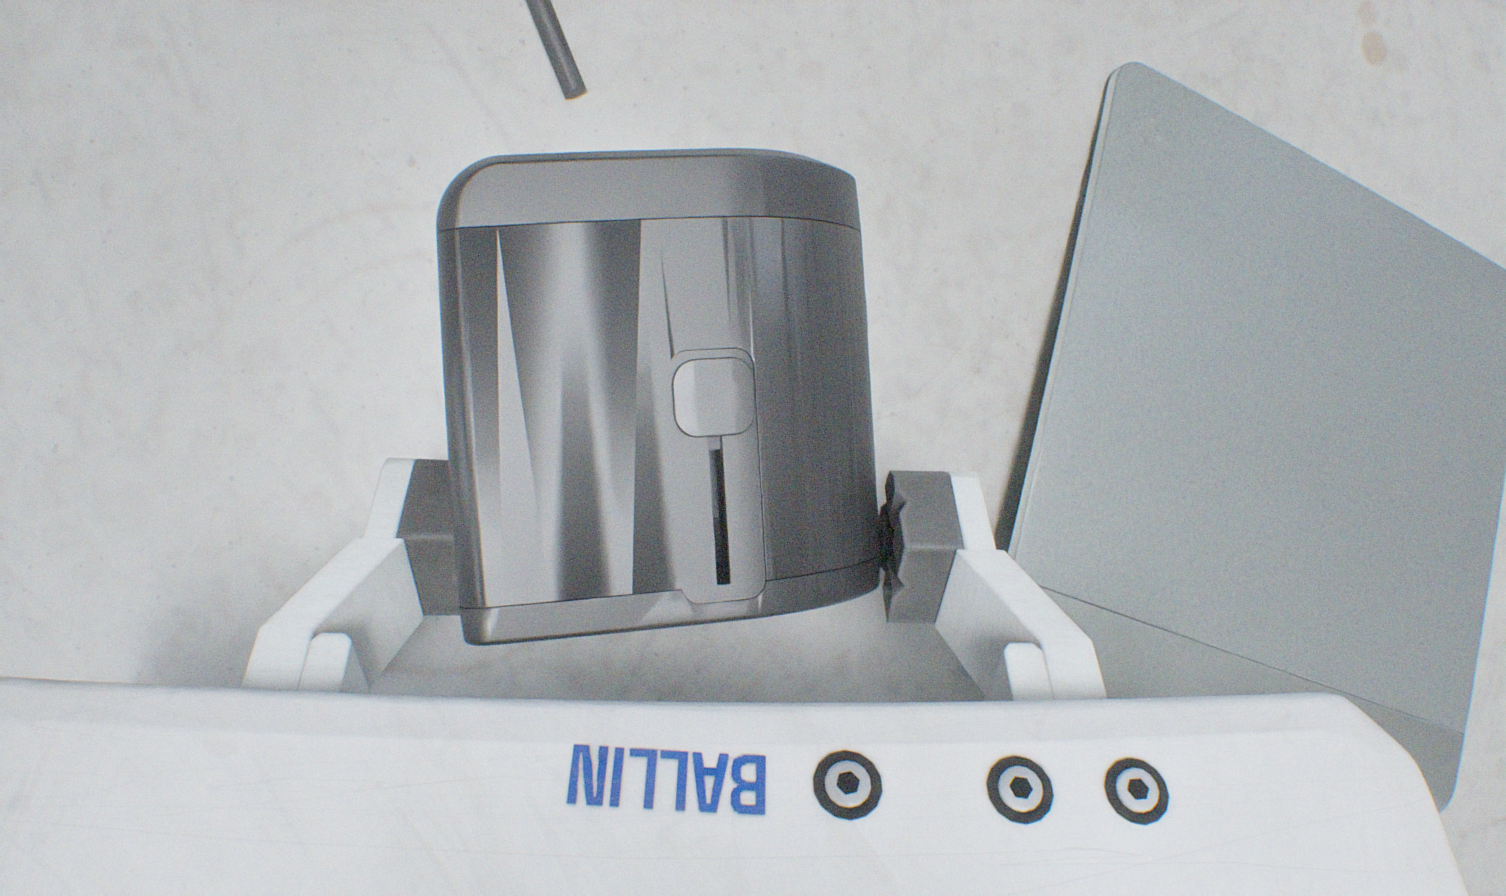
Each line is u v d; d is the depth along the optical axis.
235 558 0.188
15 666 0.180
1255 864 0.116
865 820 0.116
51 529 0.181
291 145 0.189
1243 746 0.126
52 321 0.180
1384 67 0.240
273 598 0.190
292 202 0.189
